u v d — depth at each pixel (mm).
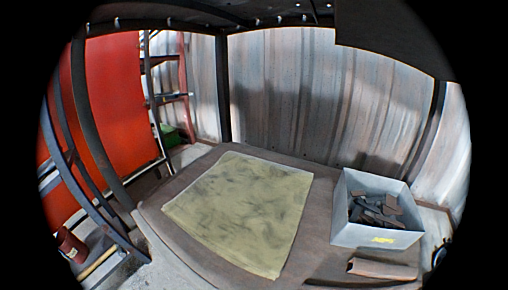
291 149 947
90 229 394
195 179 576
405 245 195
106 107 373
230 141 886
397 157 564
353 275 217
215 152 772
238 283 243
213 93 1012
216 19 404
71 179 144
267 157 725
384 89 469
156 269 372
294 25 405
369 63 466
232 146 830
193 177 587
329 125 744
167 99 915
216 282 241
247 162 646
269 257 295
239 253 309
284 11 339
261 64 766
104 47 250
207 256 302
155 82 1398
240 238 351
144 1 125
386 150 604
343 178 406
